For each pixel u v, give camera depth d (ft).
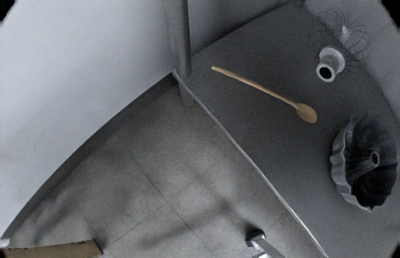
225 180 2.201
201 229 2.081
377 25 1.245
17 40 0.621
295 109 1.571
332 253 1.309
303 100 1.622
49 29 0.751
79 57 1.098
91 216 2.094
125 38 1.272
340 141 1.288
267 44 1.751
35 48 0.765
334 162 1.353
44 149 1.488
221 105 1.608
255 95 1.628
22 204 1.725
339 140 1.309
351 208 1.398
